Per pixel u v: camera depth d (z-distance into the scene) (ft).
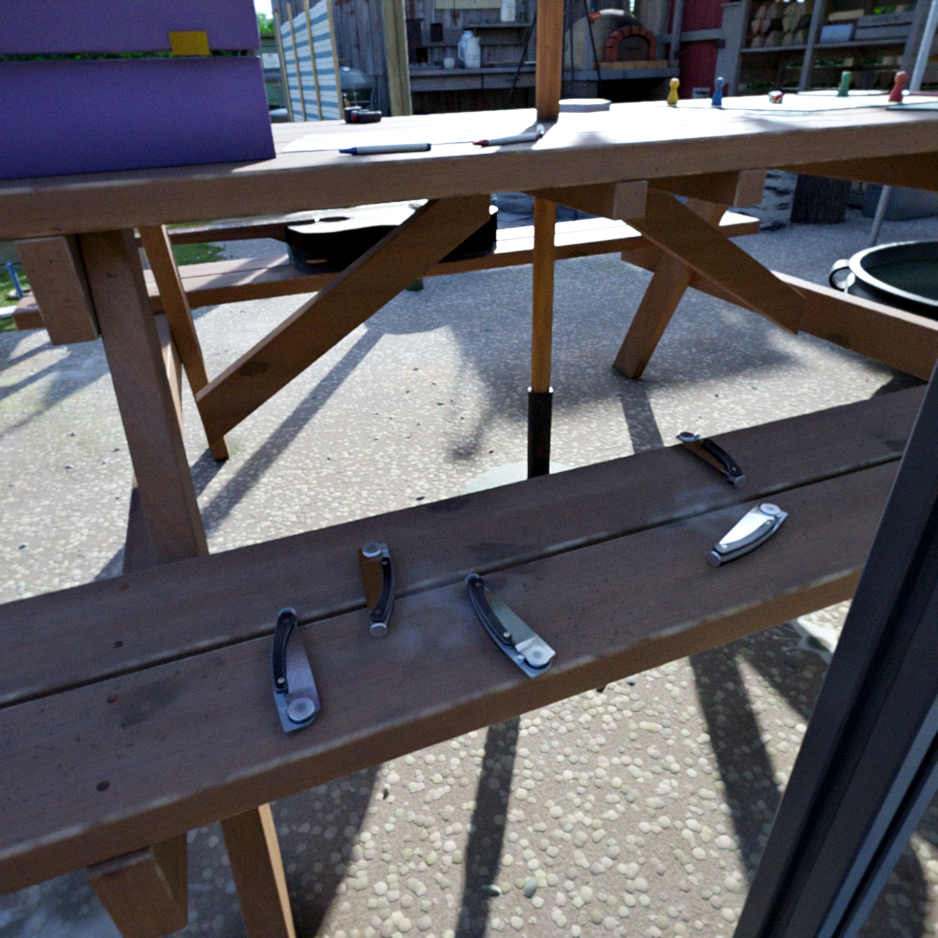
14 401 6.523
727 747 2.953
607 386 6.362
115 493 4.978
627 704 3.171
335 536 1.999
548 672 1.525
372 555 1.860
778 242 11.239
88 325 1.883
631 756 2.930
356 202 1.983
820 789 0.944
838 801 0.946
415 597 1.753
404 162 1.979
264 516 4.648
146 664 1.601
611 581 1.782
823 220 12.347
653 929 2.339
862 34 12.791
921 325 3.773
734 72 15.731
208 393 3.217
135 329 1.956
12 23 1.655
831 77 14.247
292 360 3.287
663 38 20.155
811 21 14.180
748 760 2.895
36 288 1.795
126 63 1.826
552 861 2.552
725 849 2.569
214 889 2.504
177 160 1.980
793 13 14.153
